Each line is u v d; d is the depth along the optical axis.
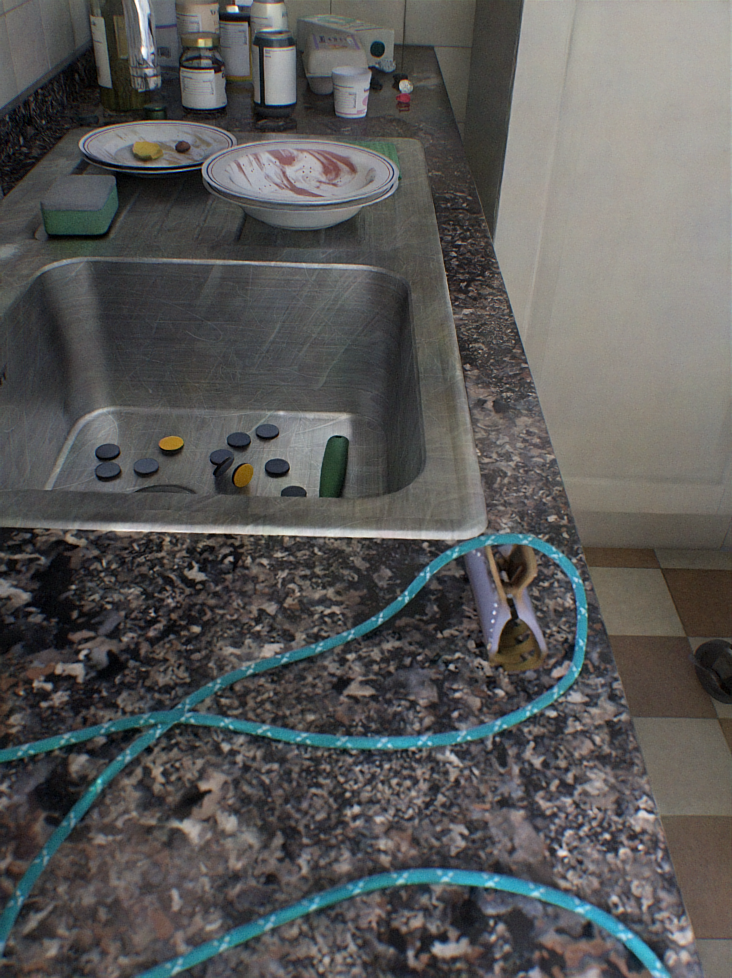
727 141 1.375
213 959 0.354
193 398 0.981
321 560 0.547
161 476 0.893
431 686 0.471
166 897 0.373
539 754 0.439
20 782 0.415
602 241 1.473
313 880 0.382
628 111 1.349
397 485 0.802
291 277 0.907
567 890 0.382
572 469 1.758
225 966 0.352
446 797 0.417
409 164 1.173
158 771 0.423
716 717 1.596
